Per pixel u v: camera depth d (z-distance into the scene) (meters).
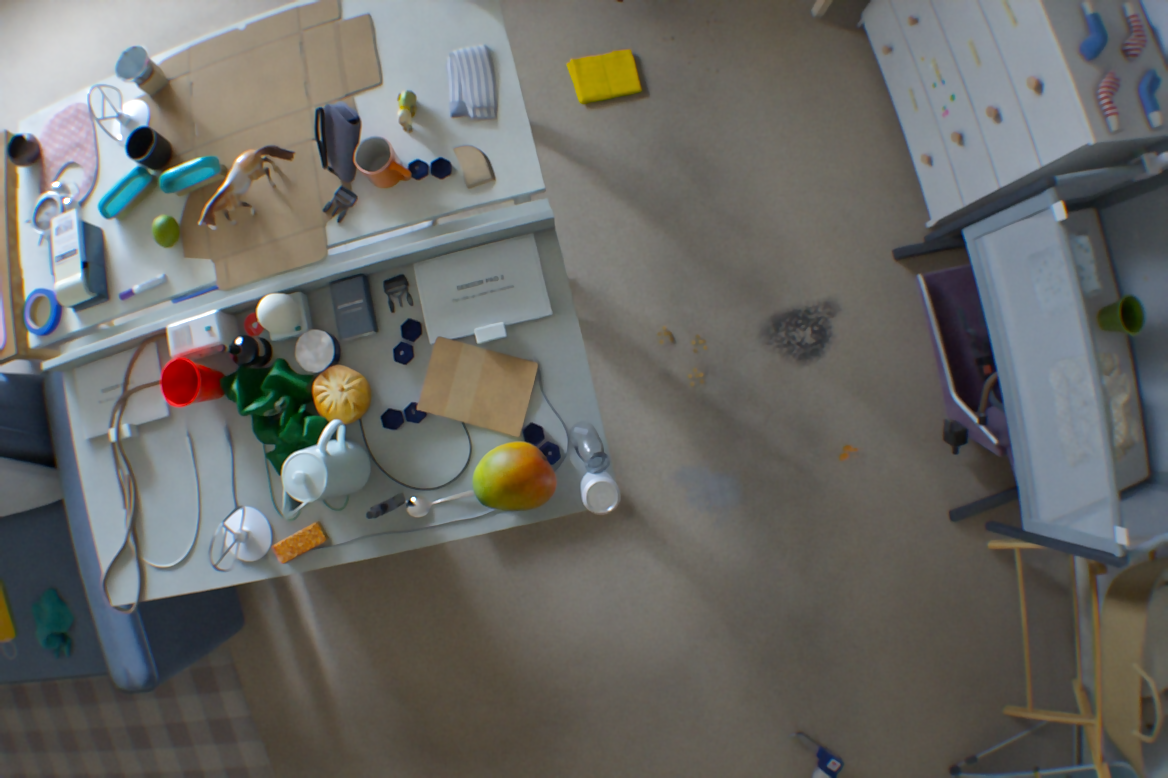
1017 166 1.448
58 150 1.255
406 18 1.265
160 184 1.188
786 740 1.958
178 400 1.139
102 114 1.262
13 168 1.292
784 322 1.991
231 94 1.259
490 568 1.973
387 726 1.959
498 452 1.153
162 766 1.950
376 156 1.242
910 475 1.980
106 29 2.021
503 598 1.971
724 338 1.990
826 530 1.976
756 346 1.990
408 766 1.956
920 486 1.979
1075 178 1.197
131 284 1.251
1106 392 1.487
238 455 1.243
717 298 1.993
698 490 1.978
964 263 1.997
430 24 1.265
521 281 1.240
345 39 1.261
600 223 1.999
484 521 1.240
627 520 1.977
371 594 1.971
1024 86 1.324
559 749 1.958
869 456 1.981
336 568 1.972
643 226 1.999
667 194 2.001
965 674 1.962
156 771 1.949
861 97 2.011
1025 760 1.952
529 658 1.966
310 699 1.961
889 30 1.815
